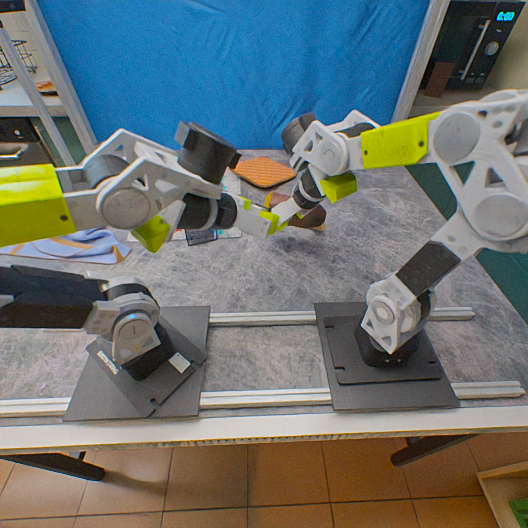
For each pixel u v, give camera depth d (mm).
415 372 461
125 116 986
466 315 559
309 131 367
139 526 942
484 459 1087
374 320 417
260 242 725
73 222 252
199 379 457
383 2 801
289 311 581
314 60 895
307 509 979
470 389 462
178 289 616
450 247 284
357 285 632
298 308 587
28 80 713
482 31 1056
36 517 954
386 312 386
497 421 449
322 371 496
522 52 1211
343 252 704
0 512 961
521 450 1110
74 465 867
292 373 493
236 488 1014
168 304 588
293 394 452
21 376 482
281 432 433
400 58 897
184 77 912
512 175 210
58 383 475
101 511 966
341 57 888
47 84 1214
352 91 968
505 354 524
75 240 711
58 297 300
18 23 1354
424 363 472
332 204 846
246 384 479
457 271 666
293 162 433
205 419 444
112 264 662
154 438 425
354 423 443
